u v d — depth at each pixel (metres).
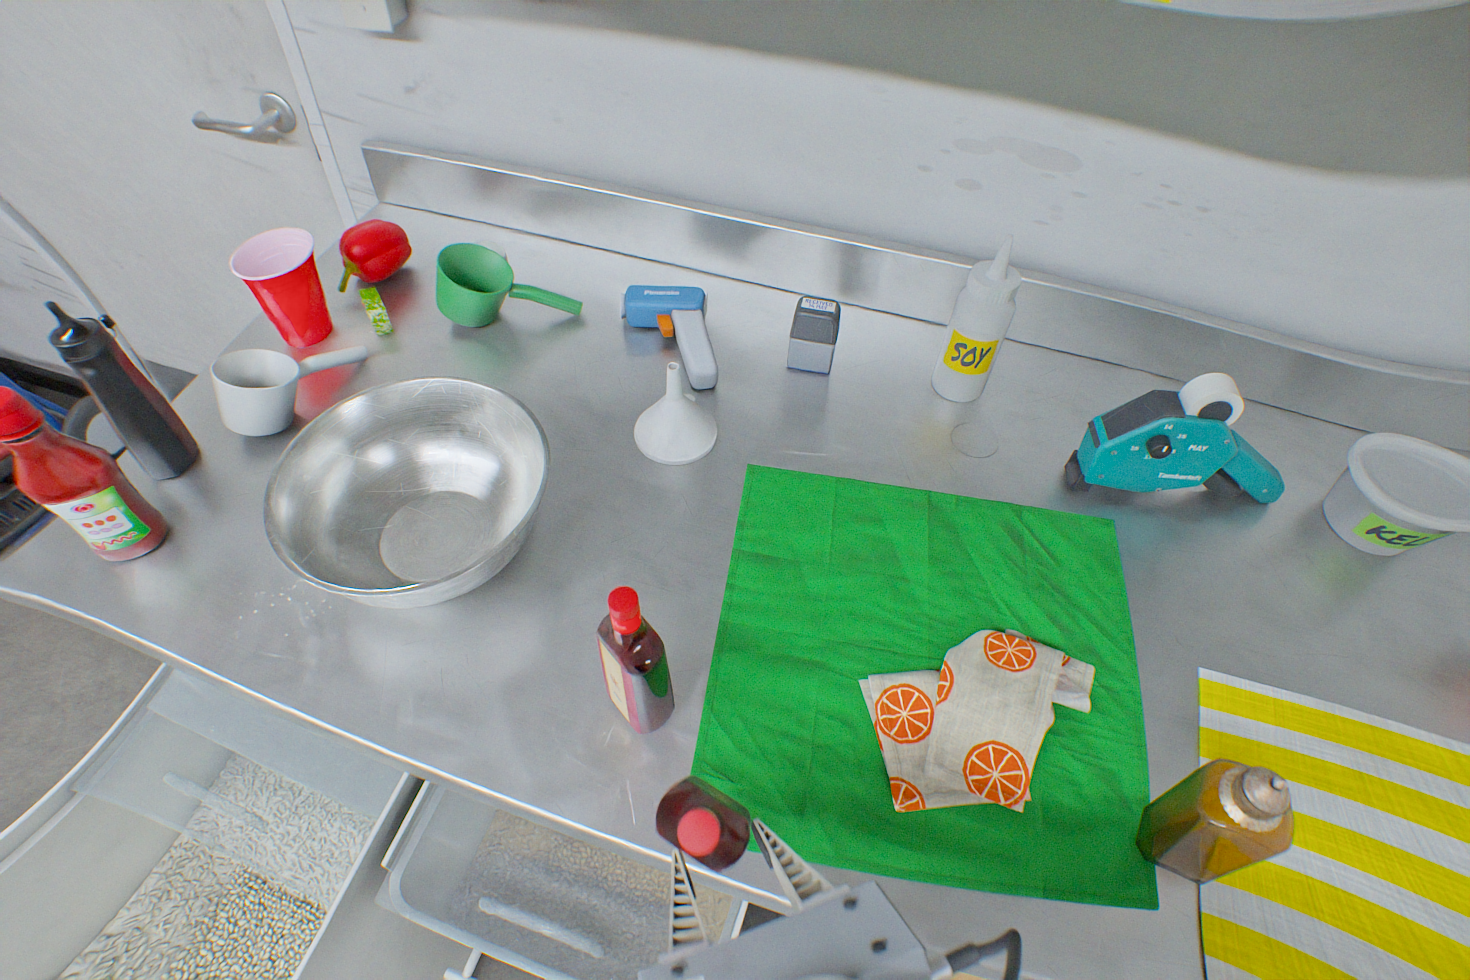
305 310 0.861
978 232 0.872
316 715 0.622
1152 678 0.657
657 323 0.923
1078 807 0.586
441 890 0.834
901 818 0.581
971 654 0.642
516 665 0.655
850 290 0.953
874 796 0.592
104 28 1.067
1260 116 0.679
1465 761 0.613
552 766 0.602
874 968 0.295
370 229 0.930
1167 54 0.669
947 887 0.551
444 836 0.812
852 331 0.939
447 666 0.653
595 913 0.900
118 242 1.460
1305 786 0.592
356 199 1.147
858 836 0.573
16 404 0.572
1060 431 0.840
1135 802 0.588
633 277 0.997
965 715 0.612
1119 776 0.602
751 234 0.939
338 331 0.919
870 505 0.769
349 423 0.724
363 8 0.848
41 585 0.688
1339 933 0.531
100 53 1.104
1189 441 0.706
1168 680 0.656
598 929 0.870
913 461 0.809
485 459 0.770
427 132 1.012
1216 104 0.685
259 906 0.898
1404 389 0.800
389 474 0.759
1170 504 0.779
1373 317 0.780
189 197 1.286
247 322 1.521
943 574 0.720
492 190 1.017
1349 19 0.399
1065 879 0.552
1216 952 0.518
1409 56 0.628
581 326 0.934
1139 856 0.561
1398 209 0.702
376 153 1.030
